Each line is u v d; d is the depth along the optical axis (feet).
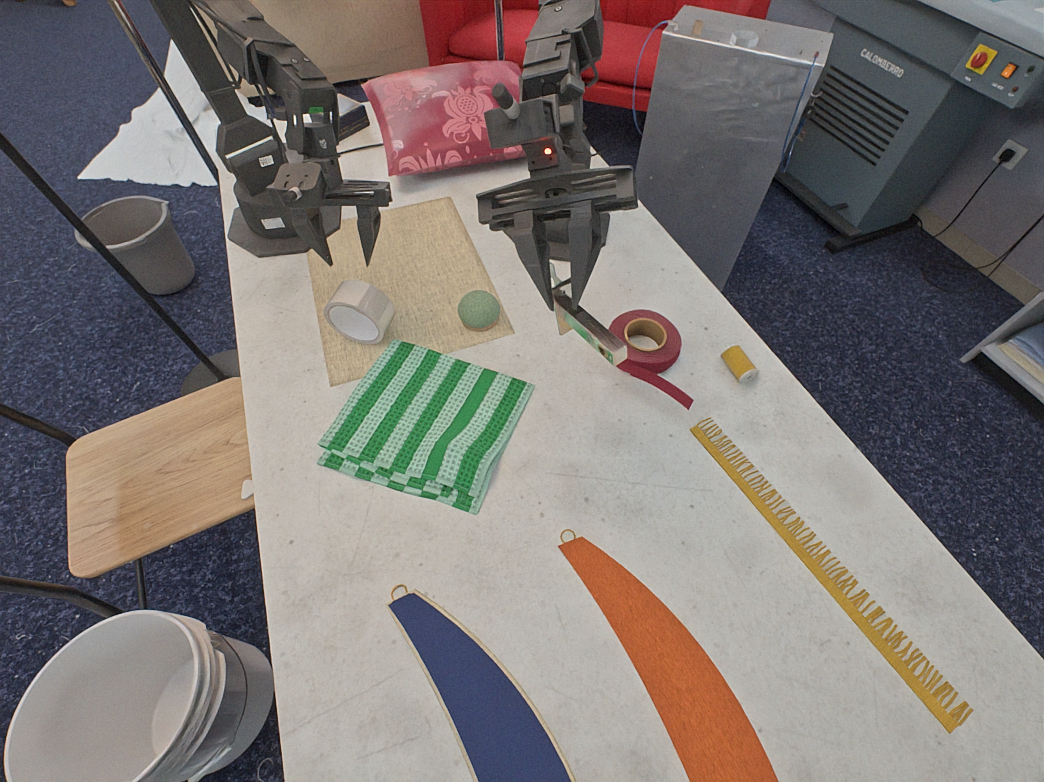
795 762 1.596
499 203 1.564
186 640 3.674
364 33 8.682
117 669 3.334
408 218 3.127
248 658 3.595
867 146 6.215
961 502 4.836
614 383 2.438
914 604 1.881
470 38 7.355
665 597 1.874
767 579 1.921
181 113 4.257
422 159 3.169
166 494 3.156
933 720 1.670
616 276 2.876
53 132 8.211
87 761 3.042
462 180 3.384
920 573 1.948
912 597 1.895
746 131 4.828
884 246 7.036
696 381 2.457
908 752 1.618
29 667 3.863
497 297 2.749
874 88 5.912
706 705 1.663
